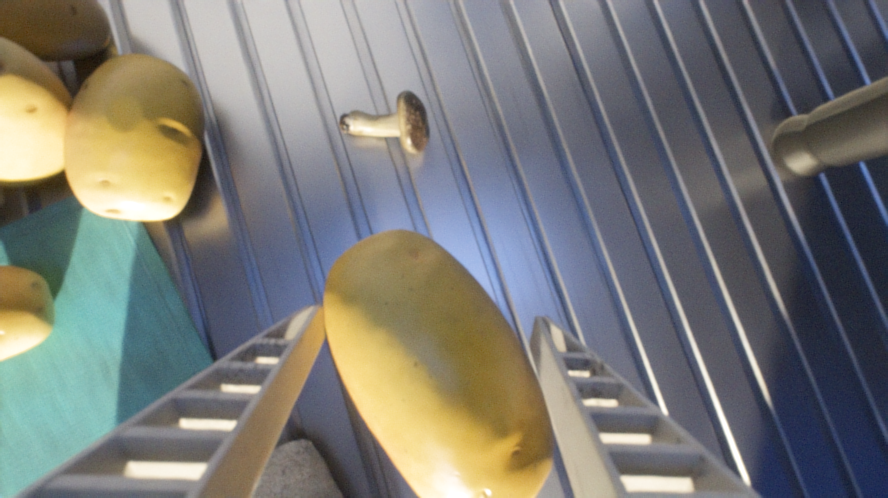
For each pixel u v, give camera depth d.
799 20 0.278
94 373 0.202
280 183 0.227
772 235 0.253
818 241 0.256
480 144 0.242
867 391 0.246
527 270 0.234
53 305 0.197
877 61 0.280
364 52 0.255
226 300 0.215
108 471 0.063
